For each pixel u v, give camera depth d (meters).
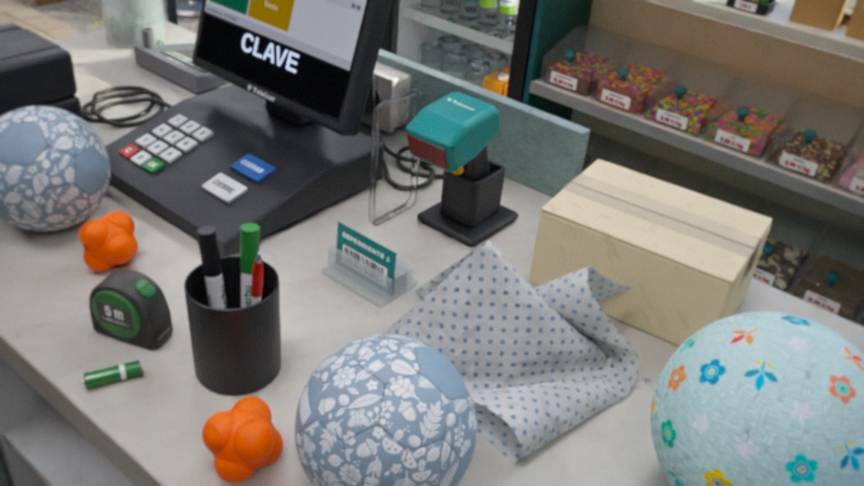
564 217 0.852
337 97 0.959
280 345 0.755
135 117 1.181
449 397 0.584
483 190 0.963
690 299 0.809
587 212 0.863
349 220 0.999
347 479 0.563
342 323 0.833
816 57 2.094
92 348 0.773
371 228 0.987
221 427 0.633
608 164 0.960
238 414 0.644
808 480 0.545
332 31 0.952
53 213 0.870
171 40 1.457
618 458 0.708
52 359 0.756
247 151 1.015
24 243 0.906
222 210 0.936
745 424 0.557
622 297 0.854
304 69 0.985
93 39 1.432
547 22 2.281
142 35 1.322
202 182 0.976
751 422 0.556
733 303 0.846
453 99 0.910
